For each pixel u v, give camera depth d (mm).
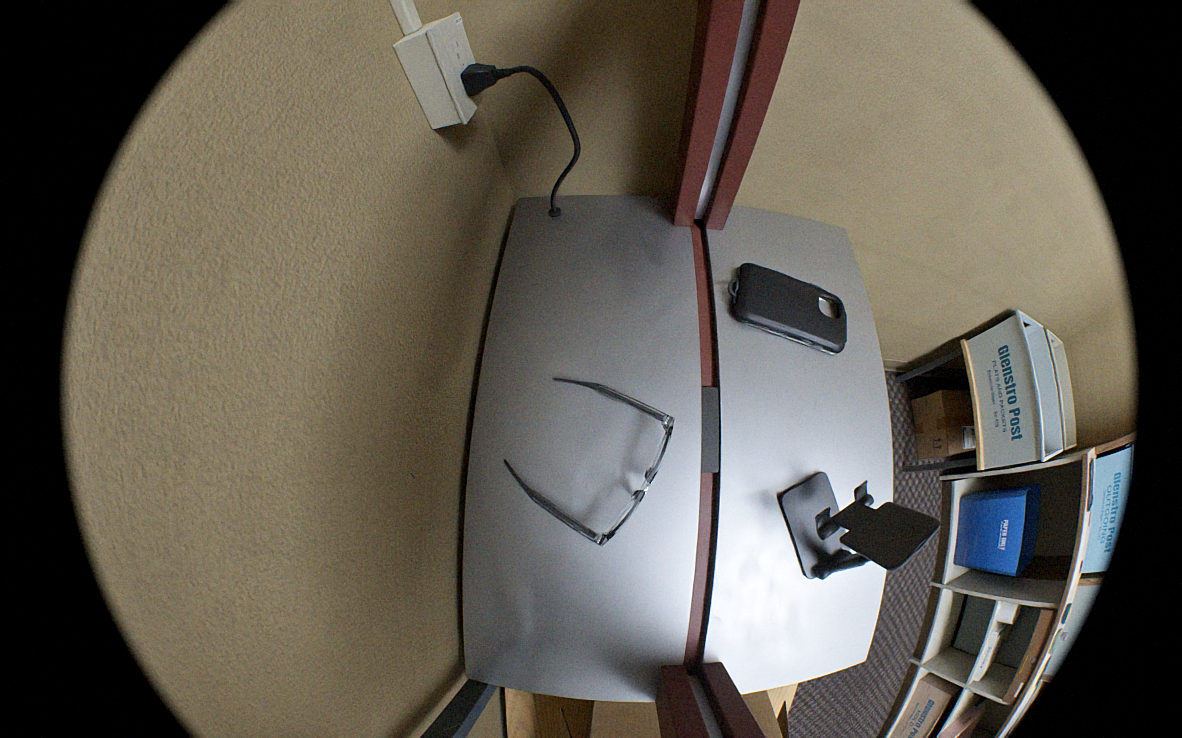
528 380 377
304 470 150
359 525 198
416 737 176
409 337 270
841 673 784
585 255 417
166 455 51
